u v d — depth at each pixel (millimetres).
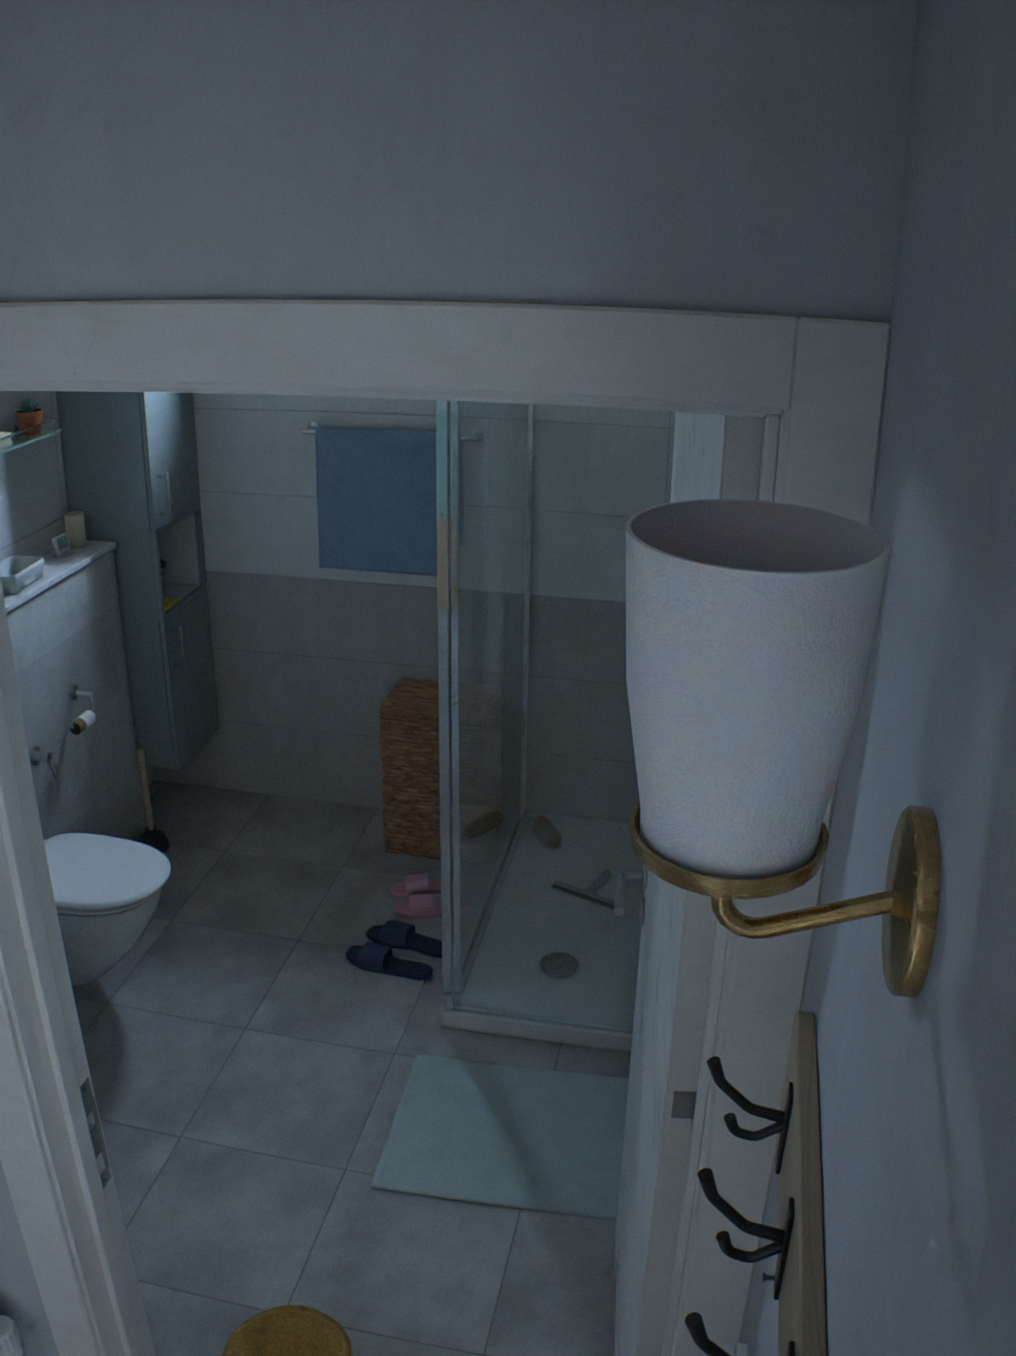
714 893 561
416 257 952
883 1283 557
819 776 542
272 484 4082
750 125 862
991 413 518
